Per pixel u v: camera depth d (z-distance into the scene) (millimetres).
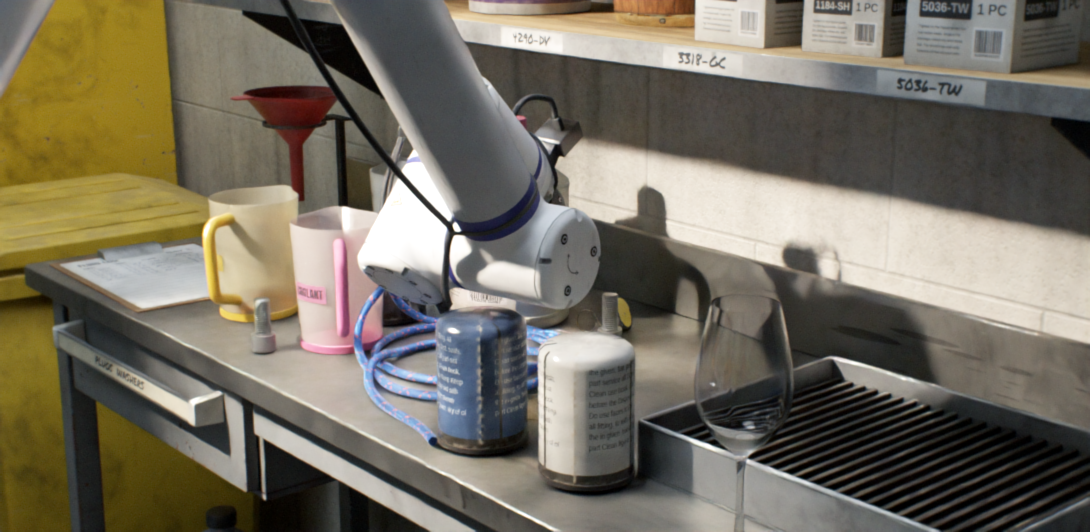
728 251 1945
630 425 1421
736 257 1893
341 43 2403
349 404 1661
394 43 1264
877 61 1363
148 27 3022
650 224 2053
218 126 2993
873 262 1764
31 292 2398
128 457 2582
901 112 1699
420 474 1502
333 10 2005
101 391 2196
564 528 1343
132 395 2112
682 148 1980
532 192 1420
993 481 1377
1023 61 1274
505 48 2238
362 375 1757
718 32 1524
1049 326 1599
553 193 1684
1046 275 1592
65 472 2522
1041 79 1231
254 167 2907
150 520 2637
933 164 1677
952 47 1300
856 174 1762
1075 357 1545
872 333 1741
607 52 1596
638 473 1462
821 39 1429
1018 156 1594
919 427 1487
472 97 1327
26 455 2474
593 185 2133
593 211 2142
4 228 2495
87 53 2954
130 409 2125
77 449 2318
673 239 1983
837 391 1604
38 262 2280
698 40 1552
